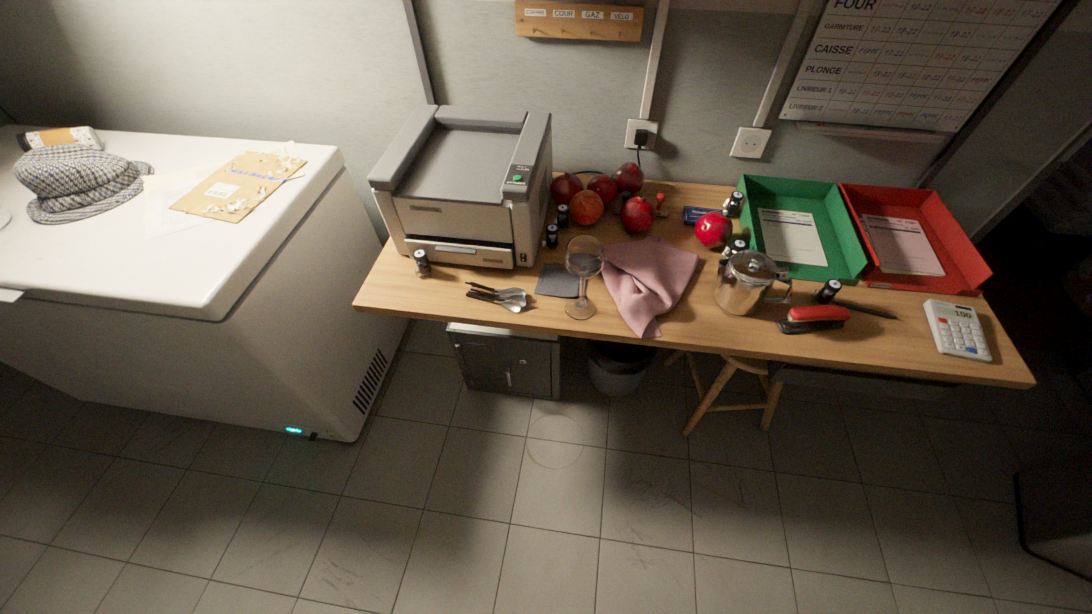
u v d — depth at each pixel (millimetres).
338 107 1225
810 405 1619
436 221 949
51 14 1120
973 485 1429
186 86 1240
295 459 1505
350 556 1315
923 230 1109
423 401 1644
